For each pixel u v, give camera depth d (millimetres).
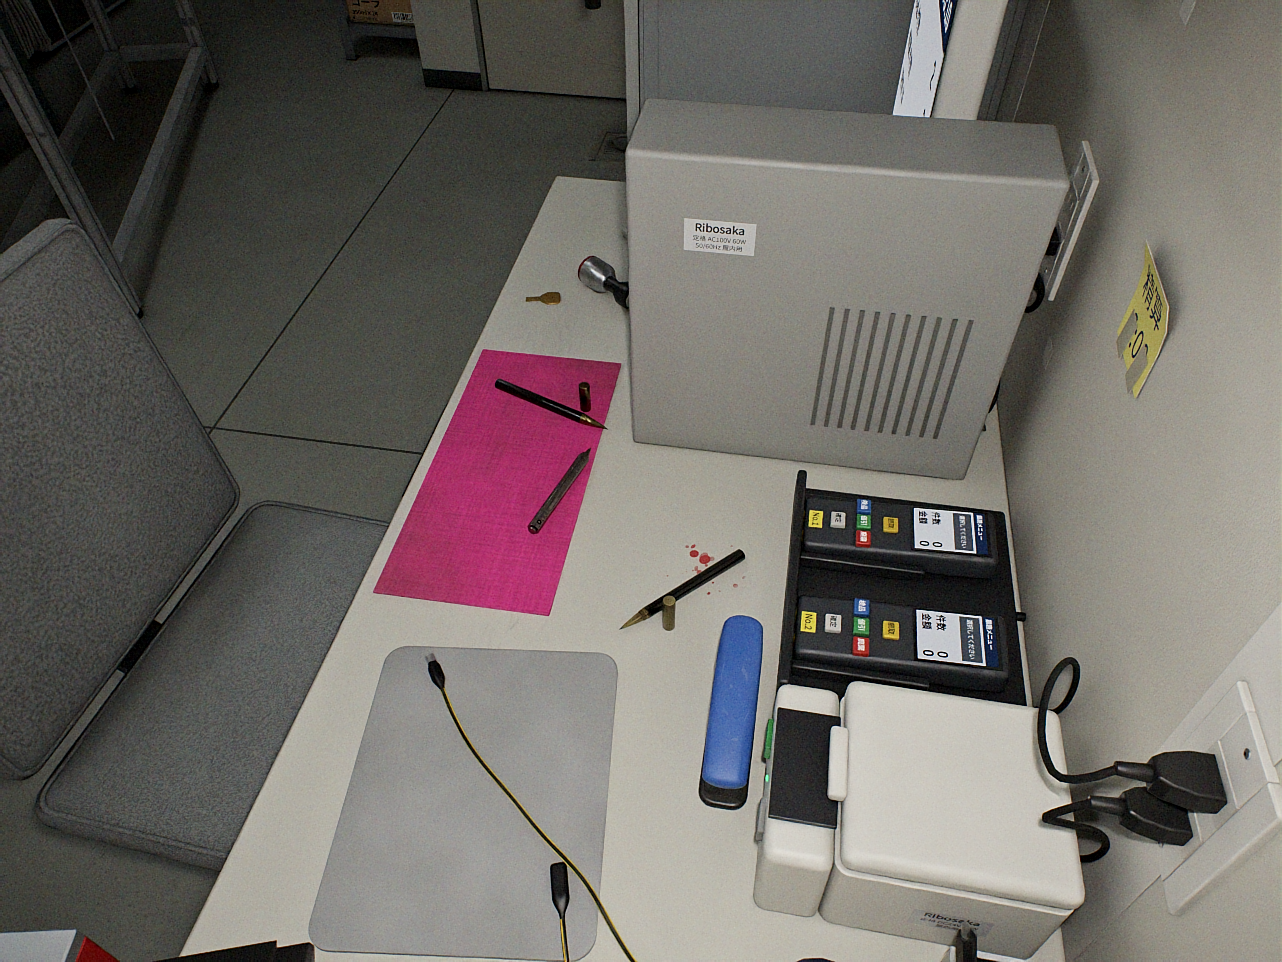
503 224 2614
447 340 2262
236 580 1188
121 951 1329
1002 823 585
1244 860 443
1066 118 904
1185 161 610
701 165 740
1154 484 591
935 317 803
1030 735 625
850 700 646
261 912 667
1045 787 601
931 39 875
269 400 2117
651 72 1278
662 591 854
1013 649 791
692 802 718
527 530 900
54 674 1001
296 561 1205
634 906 666
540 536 895
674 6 1211
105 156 2879
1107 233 741
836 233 762
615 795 722
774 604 843
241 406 2104
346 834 698
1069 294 819
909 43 1085
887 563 836
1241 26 558
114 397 1033
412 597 849
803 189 739
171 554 1140
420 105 3110
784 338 847
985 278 768
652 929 656
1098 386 715
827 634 774
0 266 905
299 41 3460
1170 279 608
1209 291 551
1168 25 674
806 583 839
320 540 1230
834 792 600
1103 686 633
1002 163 721
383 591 852
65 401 976
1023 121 1083
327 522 1258
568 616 836
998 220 730
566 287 1179
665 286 829
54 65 3314
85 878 1399
